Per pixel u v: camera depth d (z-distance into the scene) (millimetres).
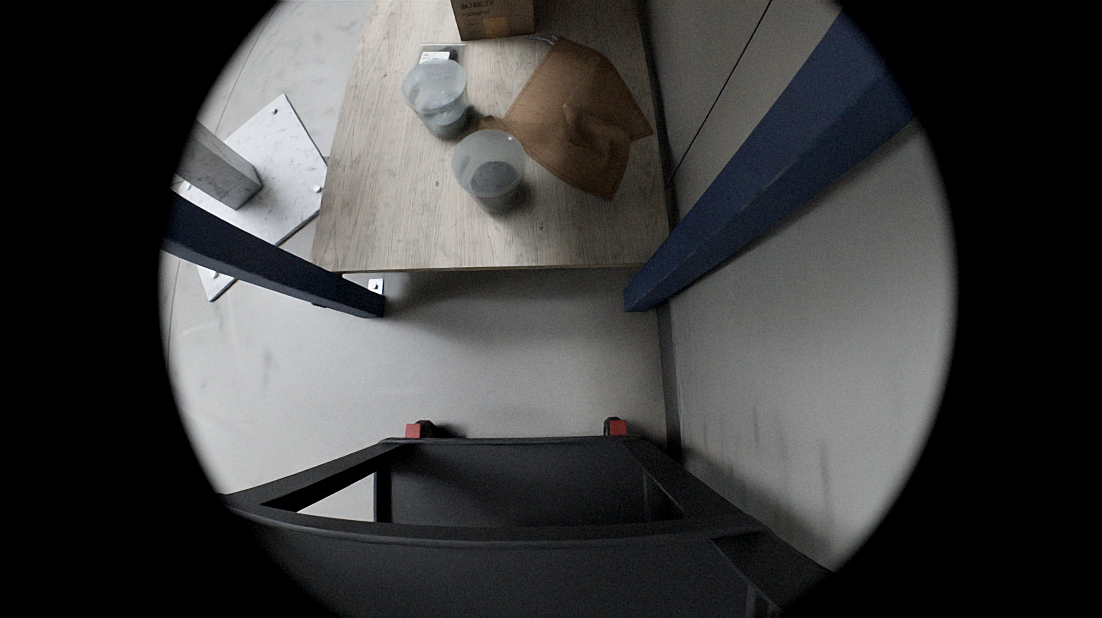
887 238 207
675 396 645
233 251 367
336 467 391
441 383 724
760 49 334
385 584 223
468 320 756
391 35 704
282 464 678
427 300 766
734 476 422
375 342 744
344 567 225
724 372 458
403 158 626
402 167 621
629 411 711
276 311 759
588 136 625
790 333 319
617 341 745
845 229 246
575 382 725
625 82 667
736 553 189
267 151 850
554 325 753
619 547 231
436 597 222
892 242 203
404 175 617
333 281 576
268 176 831
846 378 246
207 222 327
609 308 762
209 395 708
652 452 469
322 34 971
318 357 735
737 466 416
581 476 562
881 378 212
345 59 939
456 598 222
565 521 544
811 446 283
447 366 732
